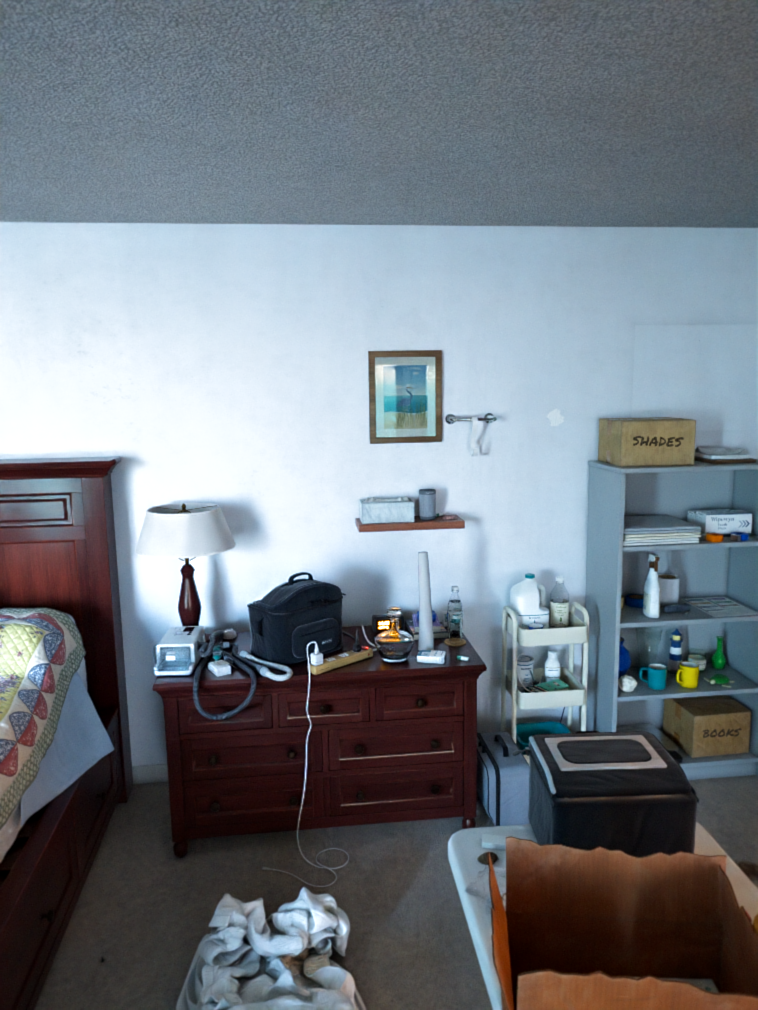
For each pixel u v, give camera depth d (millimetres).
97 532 3117
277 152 2187
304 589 2925
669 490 3531
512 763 3062
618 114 1917
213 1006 2019
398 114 1892
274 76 1646
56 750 2628
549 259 3328
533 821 1776
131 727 3439
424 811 3005
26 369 3146
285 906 2367
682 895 1256
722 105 1865
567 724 3553
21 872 2149
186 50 1511
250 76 1644
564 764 1664
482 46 1514
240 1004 1979
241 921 2257
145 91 1718
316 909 2302
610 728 3337
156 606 3366
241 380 3255
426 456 3402
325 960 2286
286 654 2909
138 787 3442
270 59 1559
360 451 3363
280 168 2350
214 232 3148
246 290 3199
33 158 2207
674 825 1578
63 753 2678
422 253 3260
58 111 1834
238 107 1827
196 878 2800
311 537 3399
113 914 2617
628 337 3424
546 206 2923
